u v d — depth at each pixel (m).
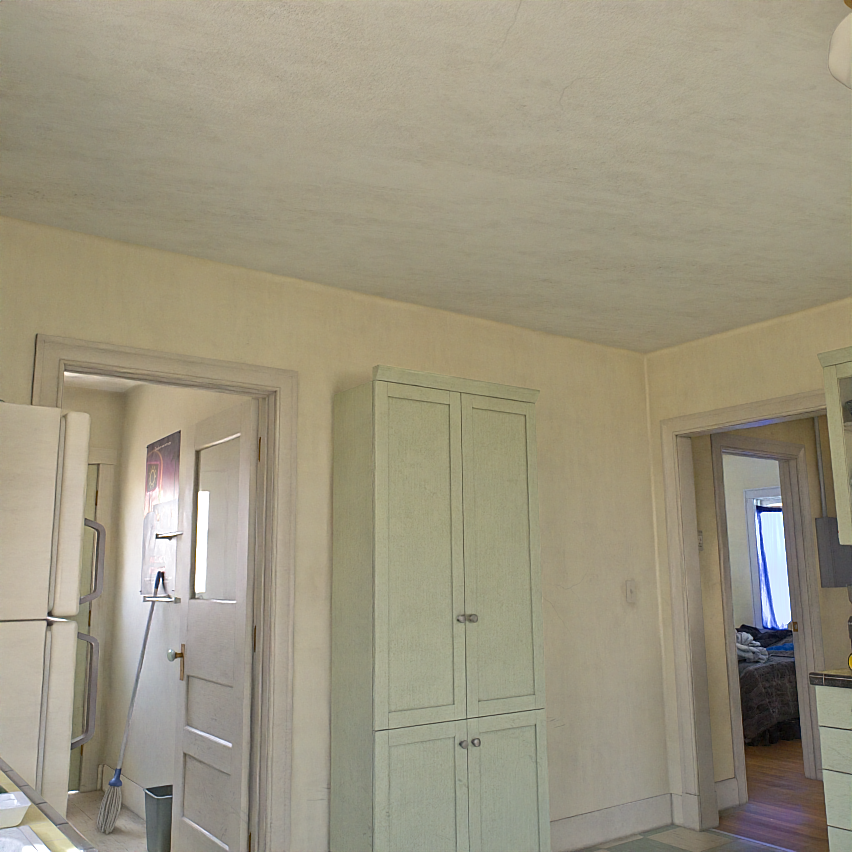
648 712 4.439
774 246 3.270
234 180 2.680
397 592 3.246
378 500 3.250
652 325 4.291
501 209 2.913
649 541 4.649
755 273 3.562
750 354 4.301
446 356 4.007
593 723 4.200
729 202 2.878
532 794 3.479
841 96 2.244
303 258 3.340
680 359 4.658
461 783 3.275
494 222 3.020
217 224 3.011
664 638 4.569
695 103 2.270
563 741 4.068
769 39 2.001
